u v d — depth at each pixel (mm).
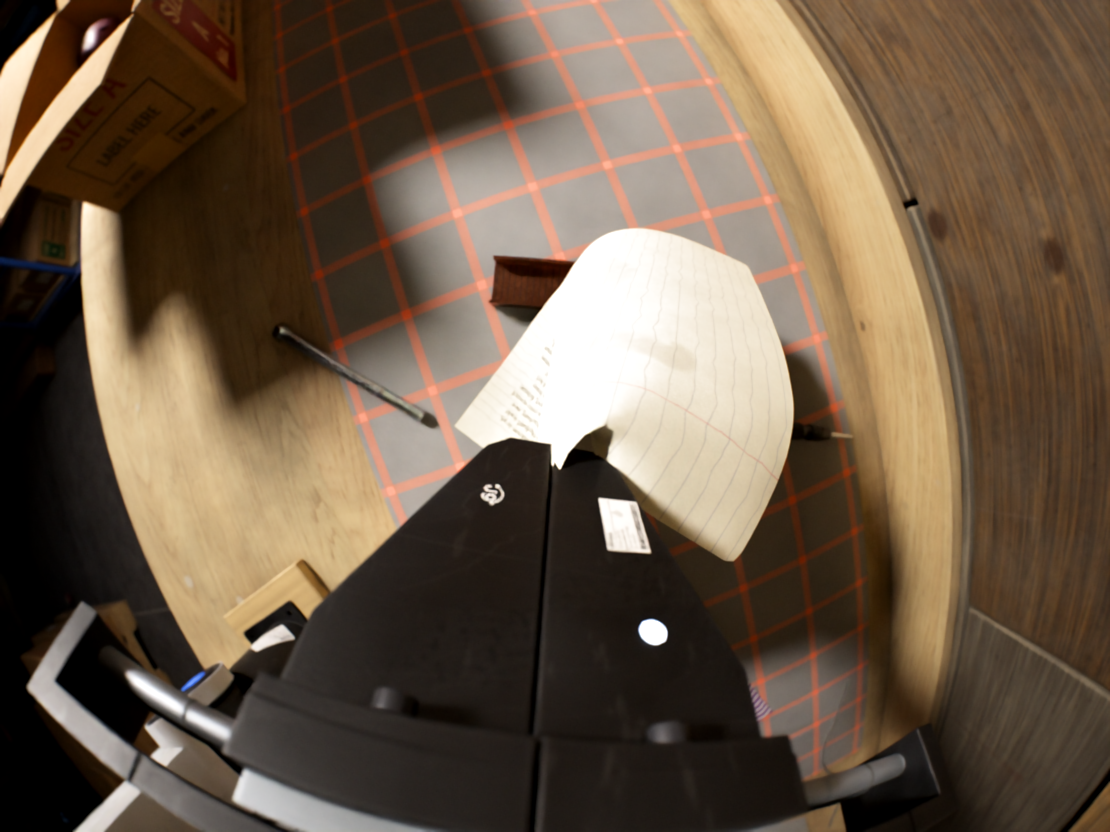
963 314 212
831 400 327
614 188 312
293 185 308
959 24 101
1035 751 113
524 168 310
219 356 320
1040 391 155
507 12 296
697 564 336
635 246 227
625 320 145
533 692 56
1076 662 103
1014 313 165
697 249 241
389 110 304
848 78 218
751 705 52
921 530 287
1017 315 162
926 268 235
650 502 105
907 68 161
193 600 339
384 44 297
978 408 218
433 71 301
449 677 51
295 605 322
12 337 1041
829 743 361
